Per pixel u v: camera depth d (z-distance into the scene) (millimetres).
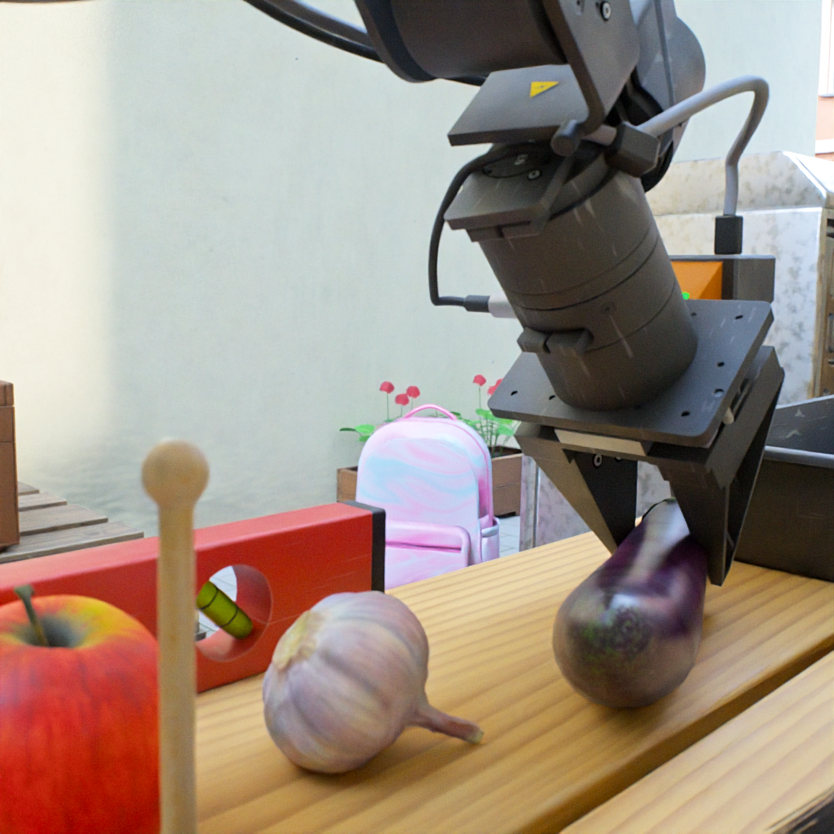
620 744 282
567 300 325
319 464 2808
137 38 2250
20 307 2123
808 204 1379
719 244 420
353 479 2712
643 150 300
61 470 2236
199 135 2402
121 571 286
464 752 276
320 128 2675
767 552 467
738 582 448
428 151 2988
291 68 2581
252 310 2579
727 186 417
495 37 263
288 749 251
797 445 645
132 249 2306
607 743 283
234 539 317
